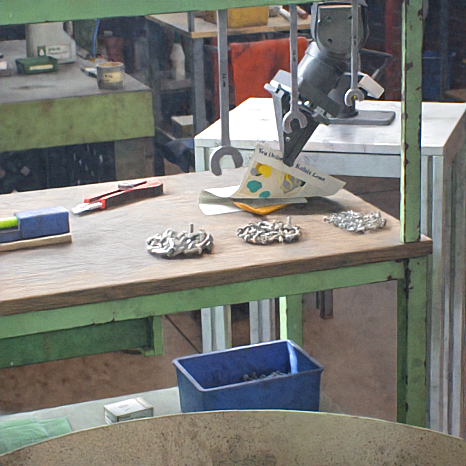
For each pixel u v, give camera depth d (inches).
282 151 72.25
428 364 85.56
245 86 132.82
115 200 74.72
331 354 135.73
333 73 70.99
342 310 147.92
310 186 73.41
